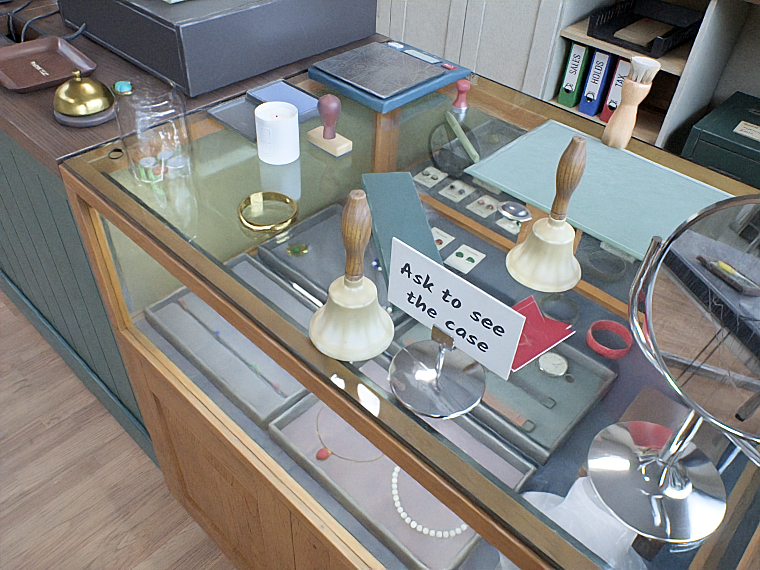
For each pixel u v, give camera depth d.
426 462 0.508
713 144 1.873
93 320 1.212
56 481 1.462
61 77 0.944
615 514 0.472
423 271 0.507
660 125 2.144
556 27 2.045
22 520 1.388
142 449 1.429
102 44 1.067
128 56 1.023
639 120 2.164
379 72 0.986
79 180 0.788
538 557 0.457
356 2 1.094
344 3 1.075
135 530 1.385
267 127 0.787
